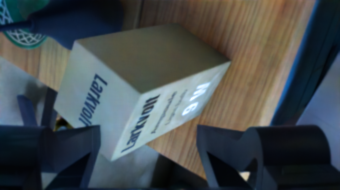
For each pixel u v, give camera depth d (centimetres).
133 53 26.7
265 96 31.2
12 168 9.7
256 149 10.7
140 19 36.4
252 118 32.4
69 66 26.1
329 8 40.2
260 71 30.9
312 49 41.6
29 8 44.6
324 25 41.6
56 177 14.5
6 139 10.1
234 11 30.9
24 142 10.0
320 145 10.5
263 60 30.6
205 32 32.9
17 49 48.8
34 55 47.0
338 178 9.4
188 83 27.7
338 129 36.5
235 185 14.5
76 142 13.7
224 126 34.1
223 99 33.5
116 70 24.1
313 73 47.9
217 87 33.6
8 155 9.9
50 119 63.3
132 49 27.1
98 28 33.3
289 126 11.0
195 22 33.2
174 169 139.0
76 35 33.1
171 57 28.3
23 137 10.1
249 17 30.3
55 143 11.4
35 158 9.9
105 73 24.3
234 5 30.8
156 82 24.8
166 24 32.9
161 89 24.7
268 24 29.6
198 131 17.5
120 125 24.7
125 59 25.6
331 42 49.5
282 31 29.1
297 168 10.1
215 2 31.6
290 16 28.4
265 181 10.0
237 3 30.6
